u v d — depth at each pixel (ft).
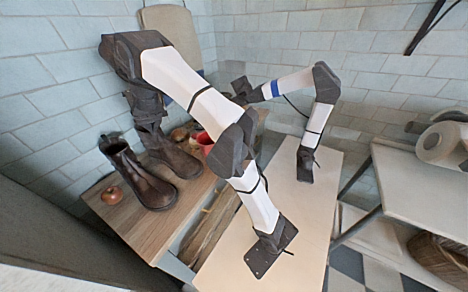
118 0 1.628
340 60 2.323
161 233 1.458
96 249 1.386
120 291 1.092
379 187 1.999
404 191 1.907
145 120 1.225
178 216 1.580
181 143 2.536
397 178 2.061
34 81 1.307
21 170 1.389
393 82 2.174
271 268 1.401
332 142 3.155
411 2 1.719
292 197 1.948
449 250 2.754
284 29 2.444
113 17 1.634
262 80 3.124
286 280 1.333
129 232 1.475
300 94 2.918
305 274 1.360
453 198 1.815
